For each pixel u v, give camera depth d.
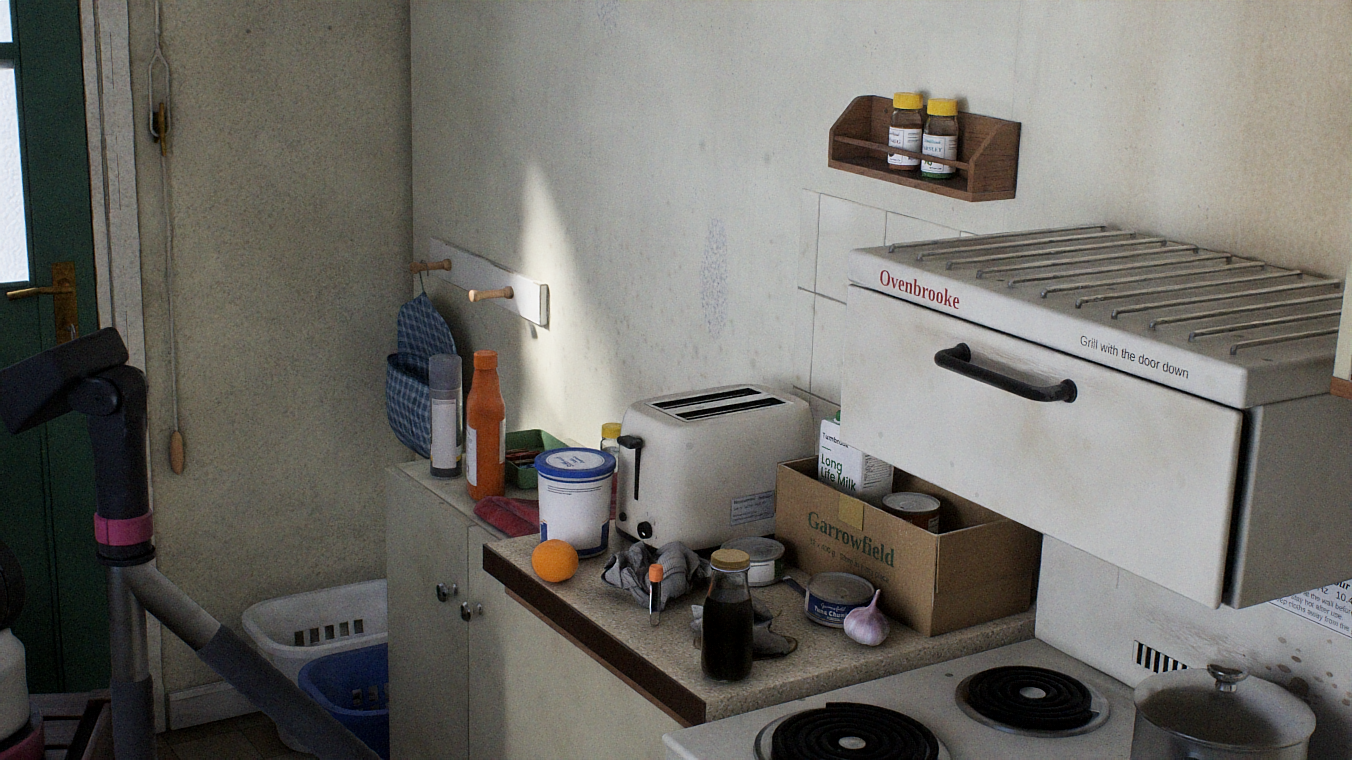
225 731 3.857
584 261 3.249
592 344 3.261
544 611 2.339
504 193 3.489
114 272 3.555
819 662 2.133
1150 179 2.074
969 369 1.732
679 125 2.921
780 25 2.652
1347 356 1.507
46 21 3.382
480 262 3.578
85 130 3.482
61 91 3.427
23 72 3.382
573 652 2.349
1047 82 2.196
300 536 3.922
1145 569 1.624
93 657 3.740
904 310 1.872
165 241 3.603
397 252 3.878
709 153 2.856
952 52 2.337
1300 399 1.549
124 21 3.442
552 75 3.266
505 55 3.415
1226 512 1.537
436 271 3.764
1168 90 2.035
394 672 3.263
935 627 2.213
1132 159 2.094
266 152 3.669
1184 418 1.562
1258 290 1.756
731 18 2.758
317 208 3.757
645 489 2.436
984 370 1.719
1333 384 1.520
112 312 3.581
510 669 2.522
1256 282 1.836
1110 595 2.130
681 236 2.957
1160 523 1.601
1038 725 1.999
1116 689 2.116
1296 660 1.904
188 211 3.613
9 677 1.884
